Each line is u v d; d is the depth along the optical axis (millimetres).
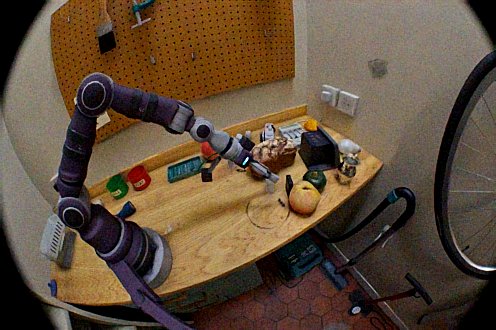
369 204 640
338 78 566
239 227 392
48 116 212
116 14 209
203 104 572
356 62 456
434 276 266
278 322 700
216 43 442
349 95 530
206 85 515
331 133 690
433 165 312
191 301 483
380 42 329
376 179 570
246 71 554
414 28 194
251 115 706
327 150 492
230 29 431
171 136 575
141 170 537
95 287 198
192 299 465
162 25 320
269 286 919
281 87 695
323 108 719
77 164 130
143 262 237
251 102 669
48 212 280
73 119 111
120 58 308
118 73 330
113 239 193
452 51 117
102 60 272
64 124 282
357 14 333
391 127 438
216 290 495
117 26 238
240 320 725
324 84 648
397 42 276
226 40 450
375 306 619
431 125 289
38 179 232
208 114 606
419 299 308
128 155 511
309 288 870
